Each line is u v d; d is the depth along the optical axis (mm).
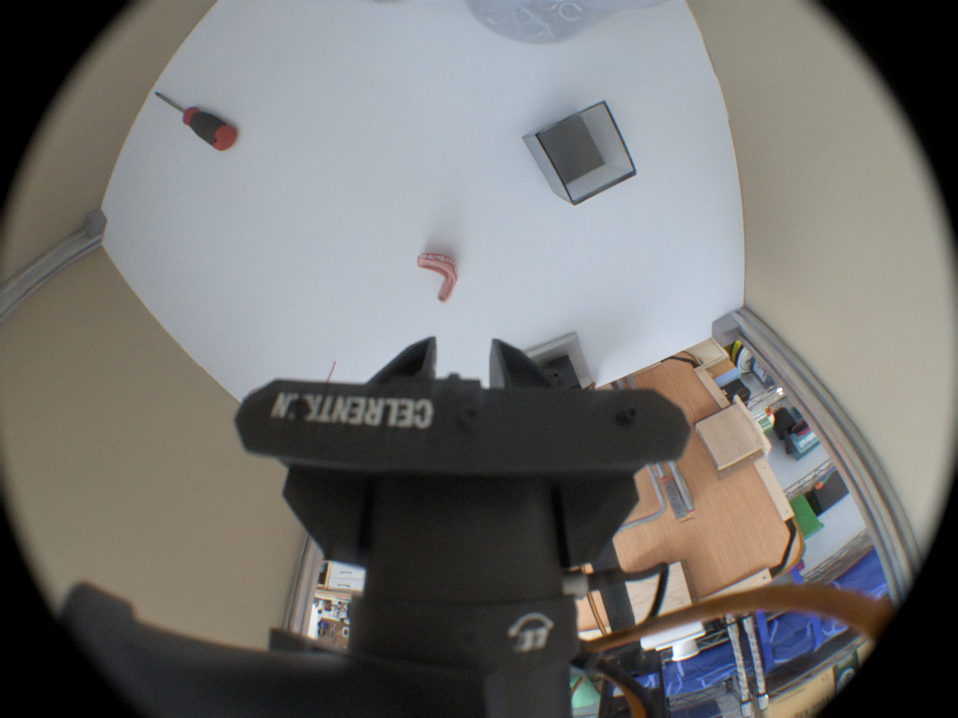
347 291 396
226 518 409
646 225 337
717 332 421
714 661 360
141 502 266
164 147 218
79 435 194
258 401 60
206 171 261
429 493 66
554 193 318
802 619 266
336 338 446
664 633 443
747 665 293
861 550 265
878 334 125
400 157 289
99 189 199
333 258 364
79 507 151
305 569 476
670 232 340
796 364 286
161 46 101
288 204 311
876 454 133
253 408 59
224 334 433
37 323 136
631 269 378
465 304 414
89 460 200
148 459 311
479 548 57
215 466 437
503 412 64
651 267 374
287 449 53
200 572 304
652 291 399
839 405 208
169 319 403
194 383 455
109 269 297
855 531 400
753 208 279
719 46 151
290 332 436
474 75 233
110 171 198
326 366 482
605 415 65
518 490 70
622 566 676
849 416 188
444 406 64
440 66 225
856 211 111
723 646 379
